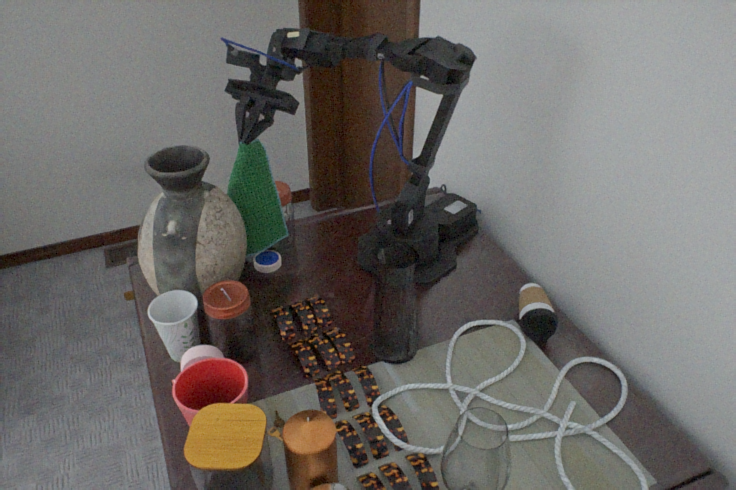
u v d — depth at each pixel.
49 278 2.448
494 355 1.086
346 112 2.519
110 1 2.119
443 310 1.180
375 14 2.033
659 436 0.953
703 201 0.866
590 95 1.023
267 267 1.264
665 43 0.862
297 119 2.644
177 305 1.074
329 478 0.829
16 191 2.356
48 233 2.498
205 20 2.274
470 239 1.359
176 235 1.033
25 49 2.101
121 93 2.303
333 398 0.988
